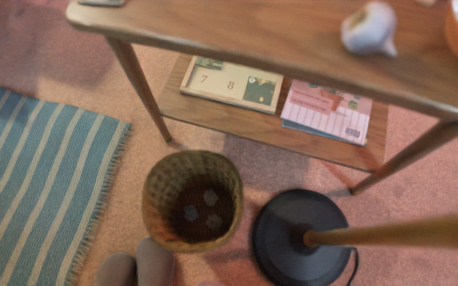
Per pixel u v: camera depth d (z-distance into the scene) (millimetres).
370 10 262
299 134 631
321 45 305
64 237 726
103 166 799
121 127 844
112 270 656
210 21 325
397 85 283
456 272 656
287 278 651
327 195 751
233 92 672
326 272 646
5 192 786
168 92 687
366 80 286
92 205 757
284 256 661
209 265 699
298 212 698
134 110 876
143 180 790
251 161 797
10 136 857
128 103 886
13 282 684
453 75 285
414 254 679
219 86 680
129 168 805
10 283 683
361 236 320
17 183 796
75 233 730
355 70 291
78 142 834
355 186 717
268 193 761
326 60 297
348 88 301
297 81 669
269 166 789
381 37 255
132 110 876
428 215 714
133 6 343
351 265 680
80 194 774
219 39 314
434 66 290
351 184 759
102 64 953
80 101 900
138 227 741
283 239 673
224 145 818
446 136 360
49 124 862
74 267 700
